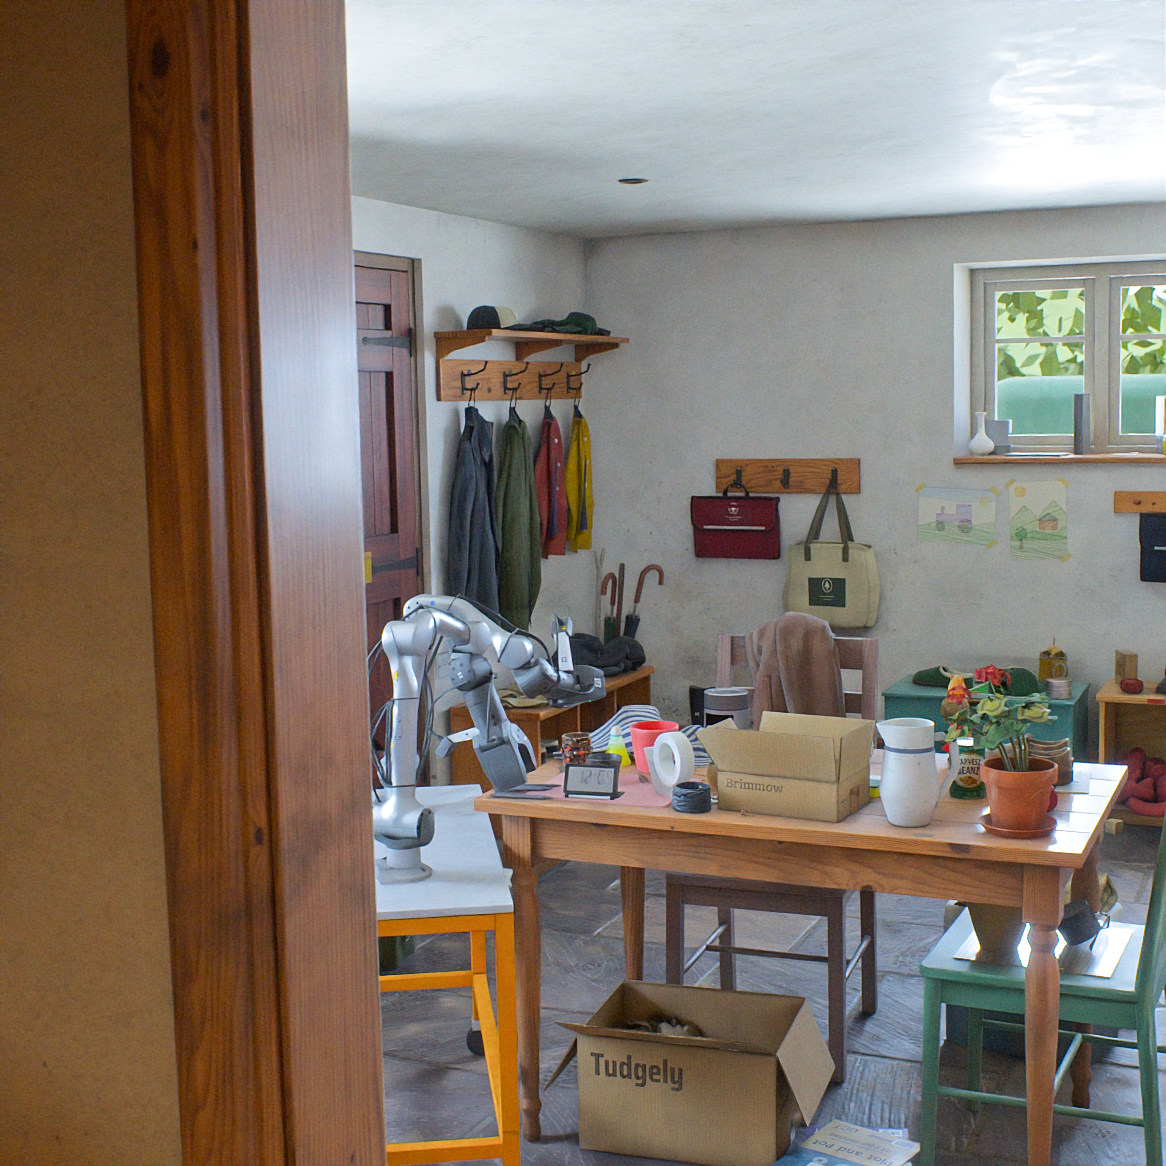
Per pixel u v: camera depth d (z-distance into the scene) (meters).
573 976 4.417
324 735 1.389
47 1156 1.486
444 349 5.717
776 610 6.649
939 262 6.227
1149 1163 2.979
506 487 6.108
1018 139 4.322
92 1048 1.447
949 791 3.249
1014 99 3.724
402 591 5.628
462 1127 3.501
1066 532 6.131
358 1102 1.451
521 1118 3.540
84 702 1.408
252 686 1.313
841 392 6.441
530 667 3.494
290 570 1.337
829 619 6.446
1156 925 2.929
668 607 6.847
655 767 3.309
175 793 1.347
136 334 1.343
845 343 6.414
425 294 5.660
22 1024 1.480
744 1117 3.259
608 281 6.806
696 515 6.658
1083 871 3.437
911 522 6.379
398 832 3.073
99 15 1.325
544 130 4.044
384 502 5.550
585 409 6.892
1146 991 2.948
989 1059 3.791
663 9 2.800
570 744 3.577
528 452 6.207
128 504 1.364
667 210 5.840
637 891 3.884
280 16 1.303
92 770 1.412
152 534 1.330
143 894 1.403
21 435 1.406
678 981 3.804
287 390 1.327
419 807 3.080
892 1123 3.468
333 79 1.375
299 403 1.343
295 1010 1.358
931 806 3.019
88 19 1.330
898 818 3.023
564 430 6.710
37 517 1.408
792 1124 3.392
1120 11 2.860
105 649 1.391
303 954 1.367
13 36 1.365
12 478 1.415
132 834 1.401
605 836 3.267
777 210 5.907
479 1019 3.641
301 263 1.340
